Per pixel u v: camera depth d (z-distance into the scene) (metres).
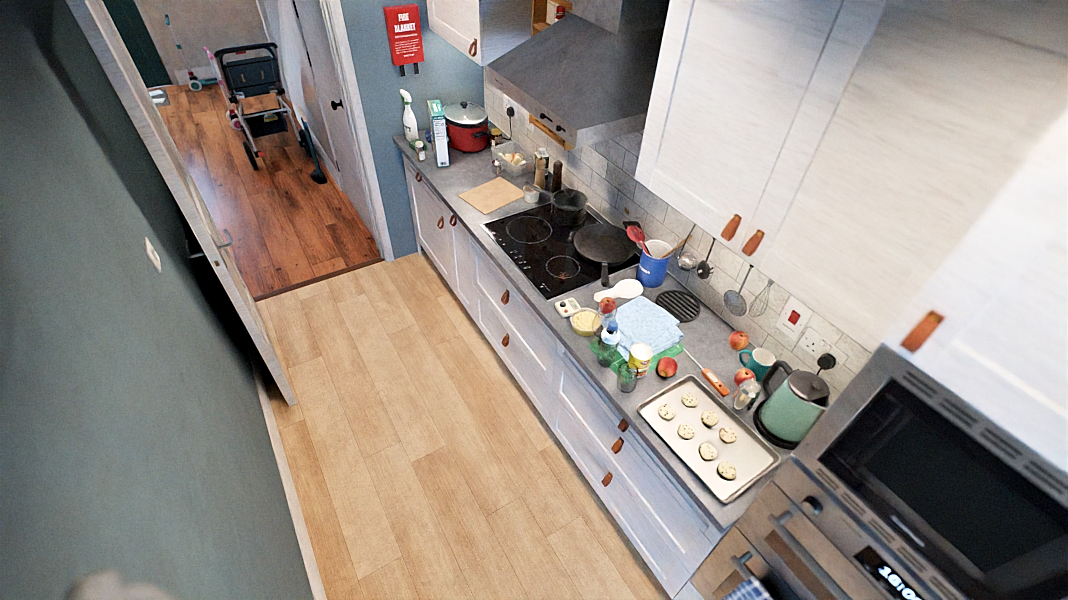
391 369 2.865
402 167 3.132
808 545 1.186
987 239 0.678
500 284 2.361
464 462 2.479
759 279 1.759
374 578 2.096
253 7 5.407
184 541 0.974
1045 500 0.732
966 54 0.829
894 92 0.937
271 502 1.853
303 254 3.547
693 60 1.297
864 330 1.144
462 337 3.057
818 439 1.049
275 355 2.713
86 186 1.241
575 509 2.335
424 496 2.351
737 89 1.217
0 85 0.982
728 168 1.322
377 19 2.540
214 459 1.376
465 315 3.188
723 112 1.274
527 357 2.393
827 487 1.074
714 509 1.436
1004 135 0.824
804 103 1.080
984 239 0.681
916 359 0.816
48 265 0.879
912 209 0.980
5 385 0.636
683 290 2.089
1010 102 0.803
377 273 3.437
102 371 0.920
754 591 1.333
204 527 1.105
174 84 5.451
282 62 4.946
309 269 3.438
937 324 0.762
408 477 2.413
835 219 1.120
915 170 0.952
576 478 2.443
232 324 2.625
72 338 0.858
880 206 1.028
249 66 3.834
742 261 1.796
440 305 3.243
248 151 4.121
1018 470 0.745
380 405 2.693
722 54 1.219
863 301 1.131
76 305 0.924
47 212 0.961
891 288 1.067
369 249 3.615
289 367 2.847
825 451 1.063
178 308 1.651
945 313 0.755
